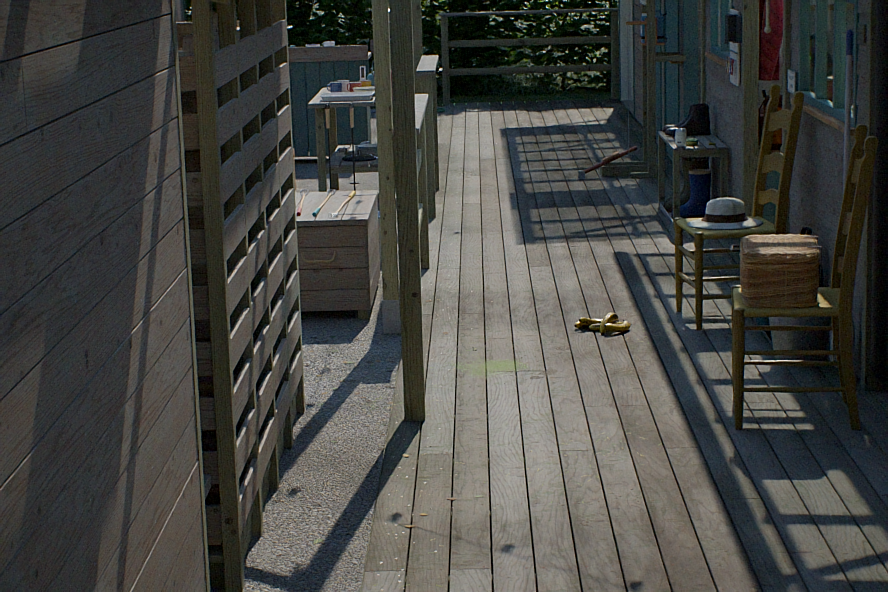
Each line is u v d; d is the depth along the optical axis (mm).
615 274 9721
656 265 9940
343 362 7926
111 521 3328
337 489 6135
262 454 5753
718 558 5353
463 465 6360
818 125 8141
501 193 12798
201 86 4912
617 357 7868
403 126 6726
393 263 8403
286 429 6621
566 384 7434
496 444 6605
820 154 8111
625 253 10329
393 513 5862
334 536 5659
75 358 3072
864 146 6429
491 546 5922
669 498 5925
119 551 3395
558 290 9345
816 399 7079
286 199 6670
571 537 5581
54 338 2924
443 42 19277
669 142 11266
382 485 6161
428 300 9184
